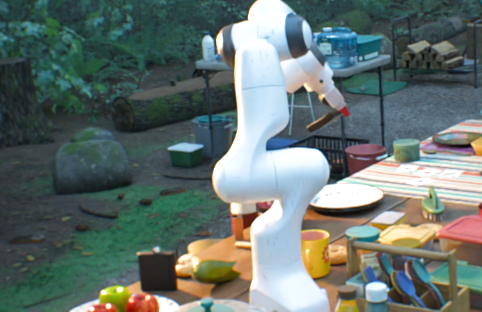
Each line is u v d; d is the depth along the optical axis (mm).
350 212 3038
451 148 3705
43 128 8241
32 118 8203
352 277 2191
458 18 13121
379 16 14741
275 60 2241
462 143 3760
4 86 8085
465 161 3536
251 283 2517
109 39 11851
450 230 2562
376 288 1906
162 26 12653
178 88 8704
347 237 2478
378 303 1908
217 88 8940
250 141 2196
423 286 2201
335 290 2443
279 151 2233
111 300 2309
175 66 11710
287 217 2216
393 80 10094
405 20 14782
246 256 2710
